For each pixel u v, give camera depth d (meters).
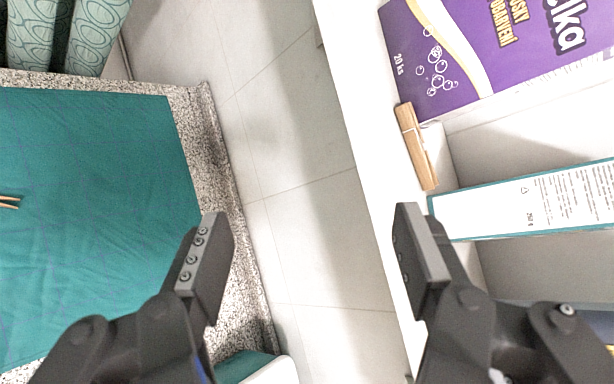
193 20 0.601
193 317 0.088
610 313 0.190
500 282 0.306
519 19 0.191
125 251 0.472
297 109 0.453
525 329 0.073
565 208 0.186
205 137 0.606
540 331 0.069
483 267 0.315
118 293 0.455
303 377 0.566
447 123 0.313
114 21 0.481
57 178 0.431
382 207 0.213
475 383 0.057
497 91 0.205
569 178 0.186
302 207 0.484
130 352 0.079
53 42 0.612
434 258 0.088
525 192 0.201
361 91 0.213
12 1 0.423
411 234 0.096
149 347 0.074
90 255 0.441
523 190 0.202
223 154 0.593
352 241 0.427
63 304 0.410
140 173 0.508
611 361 0.063
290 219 0.510
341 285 0.457
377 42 0.245
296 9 0.421
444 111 0.230
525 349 0.071
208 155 0.603
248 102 0.530
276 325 0.596
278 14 0.445
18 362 0.371
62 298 0.410
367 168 0.215
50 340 0.395
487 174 0.297
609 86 0.230
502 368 0.079
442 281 0.083
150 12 0.721
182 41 0.645
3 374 0.361
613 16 0.163
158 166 0.531
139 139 0.517
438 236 0.101
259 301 0.593
